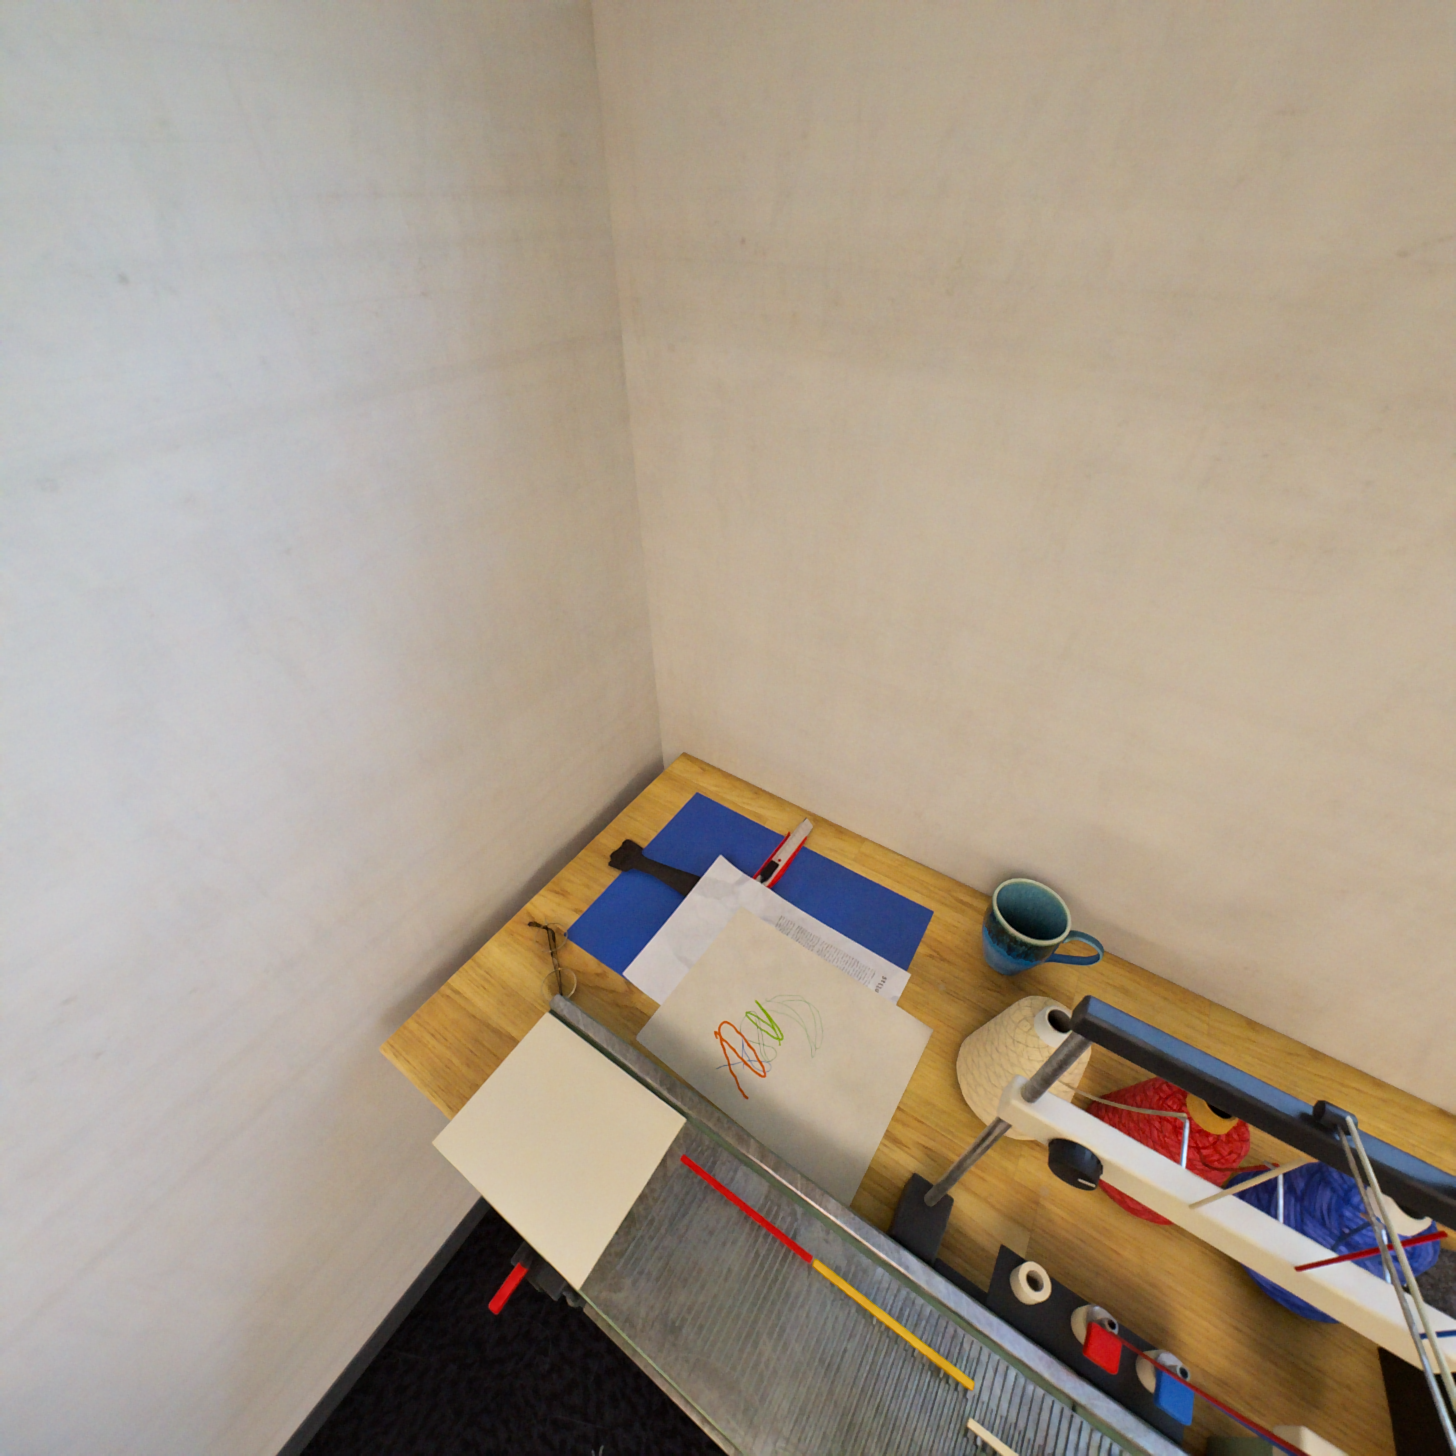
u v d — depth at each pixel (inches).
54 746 16.10
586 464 28.30
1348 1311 12.01
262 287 16.27
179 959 20.87
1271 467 17.70
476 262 20.77
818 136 19.29
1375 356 15.36
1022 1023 22.82
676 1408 39.10
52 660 15.46
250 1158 26.41
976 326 19.82
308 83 15.46
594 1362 40.71
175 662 17.75
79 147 12.76
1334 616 18.77
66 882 17.37
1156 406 18.41
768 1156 22.50
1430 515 16.37
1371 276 14.67
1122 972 30.47
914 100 17.55
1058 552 22.25
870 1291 19.88
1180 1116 15.03
